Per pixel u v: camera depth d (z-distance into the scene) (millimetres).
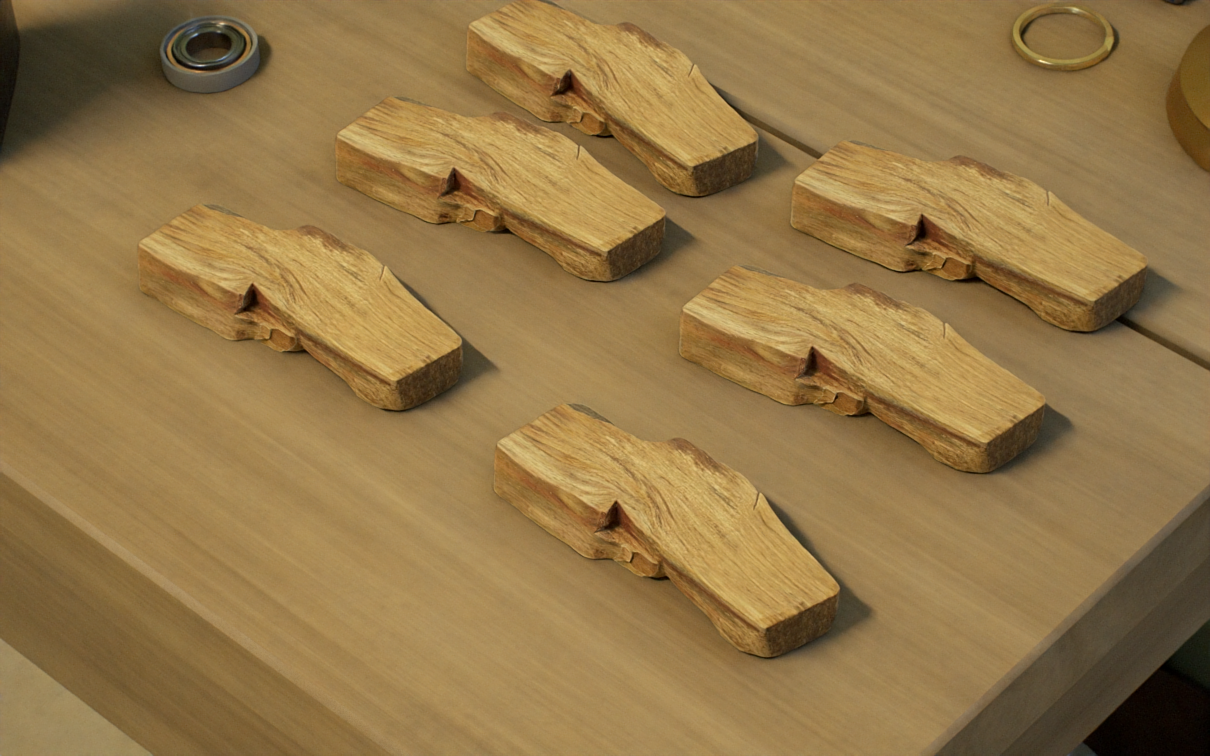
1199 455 909
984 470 905
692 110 1003
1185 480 903
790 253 977
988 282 959
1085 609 872
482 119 1004
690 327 939
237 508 910
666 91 1010
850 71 1037
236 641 876
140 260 971
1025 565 882
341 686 861
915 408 906
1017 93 1026
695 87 1011
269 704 883
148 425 935
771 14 1060
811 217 977
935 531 892
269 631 876
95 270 984
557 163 988
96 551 910
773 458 915
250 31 1054
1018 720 870
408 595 883
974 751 857
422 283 974
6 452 929
